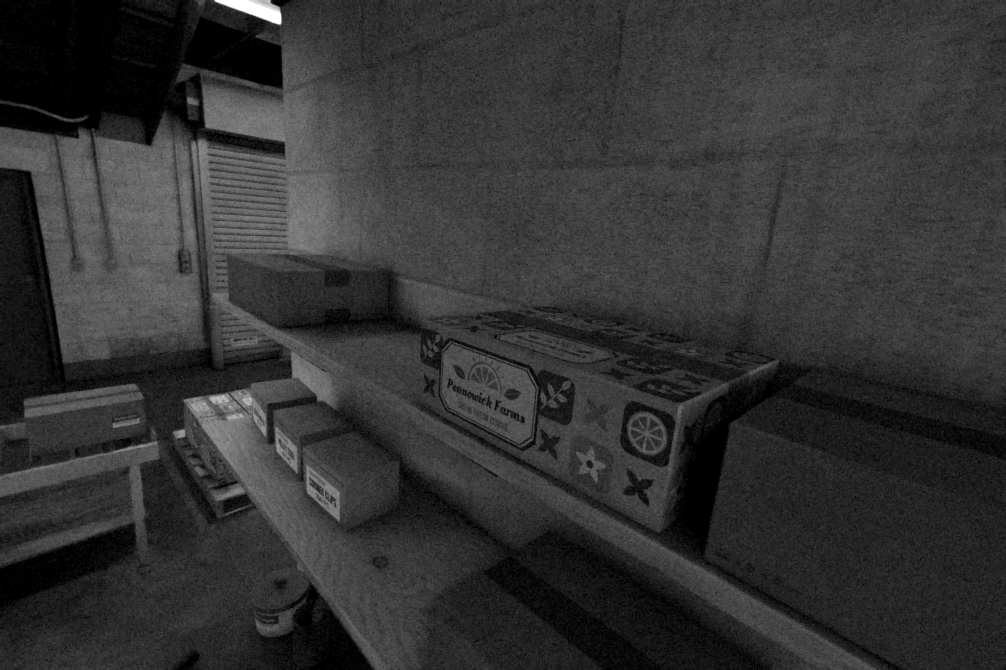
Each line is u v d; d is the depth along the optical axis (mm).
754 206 474
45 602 2330
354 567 722
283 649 1198
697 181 511
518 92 675
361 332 845
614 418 353
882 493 242
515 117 684
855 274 422
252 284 905
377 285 942
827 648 261
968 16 362
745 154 474
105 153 4747
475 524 856
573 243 636
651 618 543
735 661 498
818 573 267
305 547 757
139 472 2408
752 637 522
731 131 481
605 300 610
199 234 5381
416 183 872
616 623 532
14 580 2450
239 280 961
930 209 384
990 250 365
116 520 2485
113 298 5019
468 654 493
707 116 496
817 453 261
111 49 3580
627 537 346
